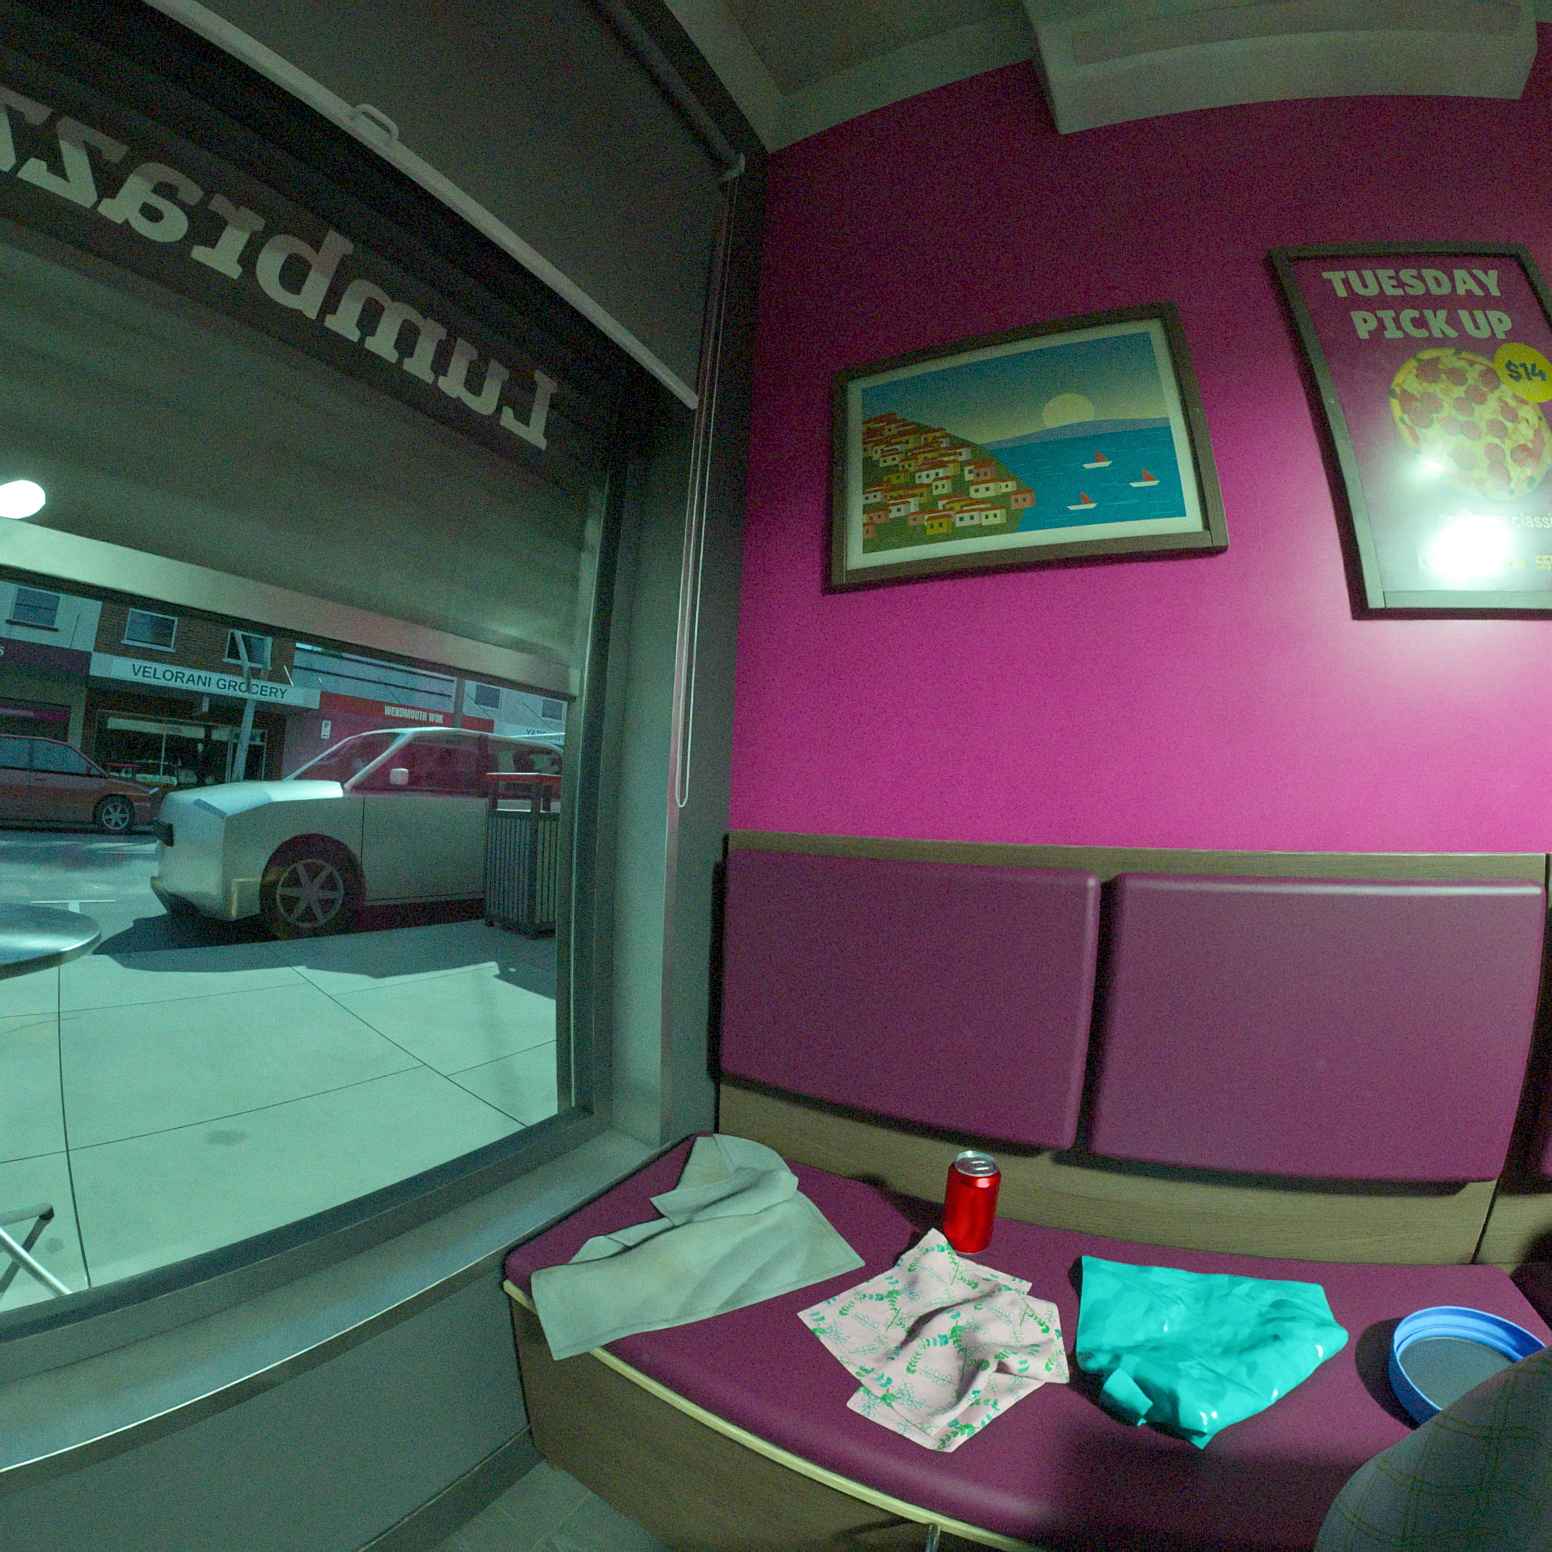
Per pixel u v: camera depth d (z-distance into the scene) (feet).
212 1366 0.966
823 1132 2.863
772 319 3.606
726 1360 1.423
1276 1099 1.756
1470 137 1.290
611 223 2.288
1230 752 2.192
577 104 1.981
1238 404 2.184
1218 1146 1.840
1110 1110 2.080
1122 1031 2.101
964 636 2.833
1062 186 2.614
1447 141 1.380
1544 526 1.416
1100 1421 1.082
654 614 3.069
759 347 3.637
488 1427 1.658
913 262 3.095
